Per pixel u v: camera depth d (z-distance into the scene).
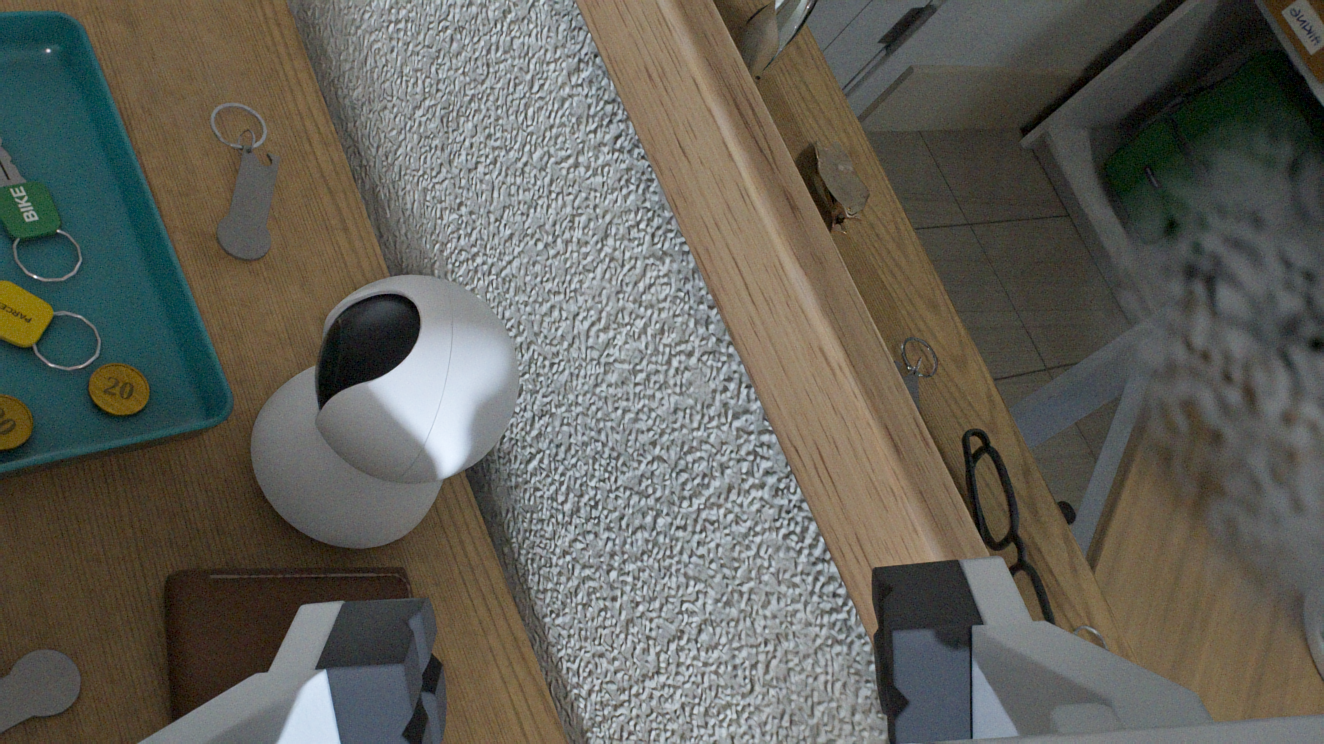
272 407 0.549
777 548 0.488
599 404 0.558
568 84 0.550
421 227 0.648
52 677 0.476
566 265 0.564
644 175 0.520
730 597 0.510
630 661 0.562
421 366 0.486
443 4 0.612
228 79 0.649
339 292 0.623
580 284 0.558
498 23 0.582
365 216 0.652
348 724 0.152
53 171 0.576
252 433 0.555
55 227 0.559
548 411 0.586
